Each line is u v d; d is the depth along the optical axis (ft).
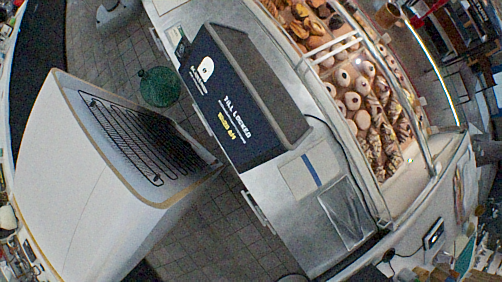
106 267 0.904
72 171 0.923
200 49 1.561
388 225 1.722
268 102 1.478
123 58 4.741
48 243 0.854
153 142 2.432
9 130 1.642
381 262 1.621
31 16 2.430
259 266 4.323
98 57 4.748
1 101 1.530
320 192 1.924
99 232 0.895
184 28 2.039
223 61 1.444
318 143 1.945
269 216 1.899
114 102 2.266
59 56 4.181
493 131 4.801
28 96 2.473
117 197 0.919
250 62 1.636
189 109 4.633
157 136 2.649
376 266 1.617
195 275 4.267
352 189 1.795
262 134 1.454
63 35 4.854
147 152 1.979
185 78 1.843
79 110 1.321
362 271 1.553
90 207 0.908
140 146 1.835
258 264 4.329
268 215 1.900
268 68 1.884
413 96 2.482
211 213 4.434
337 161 1.953
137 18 4.861
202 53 1.563
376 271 1.409
